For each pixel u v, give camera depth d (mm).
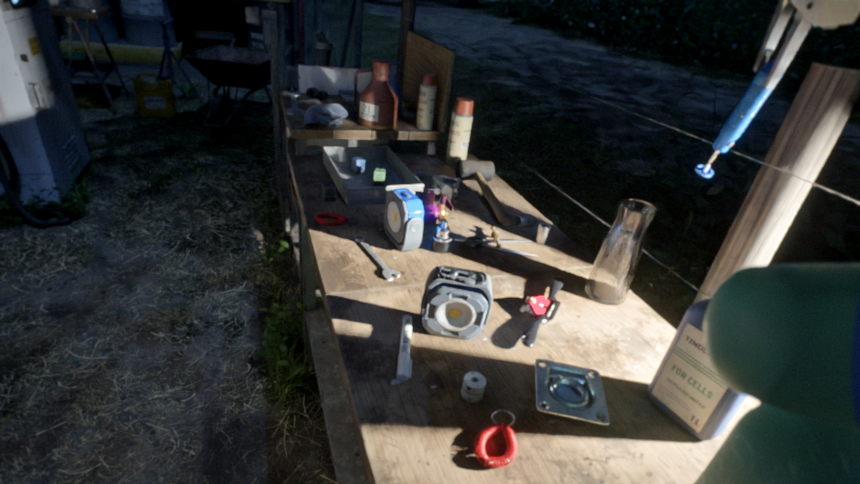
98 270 2165
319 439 1542
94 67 3834
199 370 1730
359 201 1168
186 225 2604
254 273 2293
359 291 868
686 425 664
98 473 1357
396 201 970
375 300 847
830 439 363
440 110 1810
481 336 797
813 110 753
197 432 1510
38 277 2071
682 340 645
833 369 274
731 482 399
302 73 2042
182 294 2091
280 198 2636
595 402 675
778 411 399
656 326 884
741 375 313
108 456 1405
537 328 803
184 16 6724
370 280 899
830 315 278
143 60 5766
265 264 2347
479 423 639
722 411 623
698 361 631
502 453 602
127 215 2619
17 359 1672
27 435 1431
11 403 1518
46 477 1329
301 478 1419
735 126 629
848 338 269
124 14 5579
